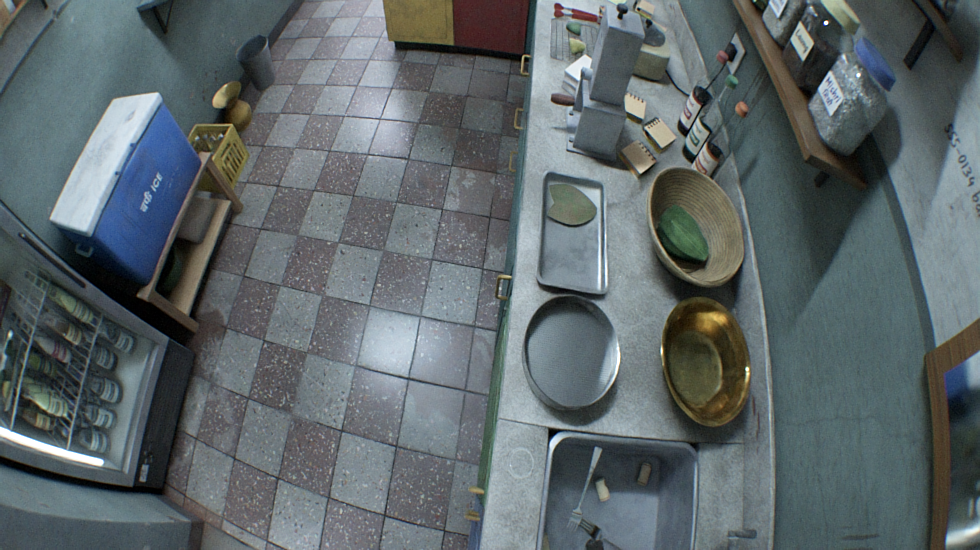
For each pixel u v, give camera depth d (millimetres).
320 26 2565
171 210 1342
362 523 1306
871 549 253
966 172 163
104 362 1099
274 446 1409
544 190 845
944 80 180
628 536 706
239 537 1241
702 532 567
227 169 1857
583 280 776
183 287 1573
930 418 210
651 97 1017
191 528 1156
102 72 1108
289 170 1979
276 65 2387
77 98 998
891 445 277
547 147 921
